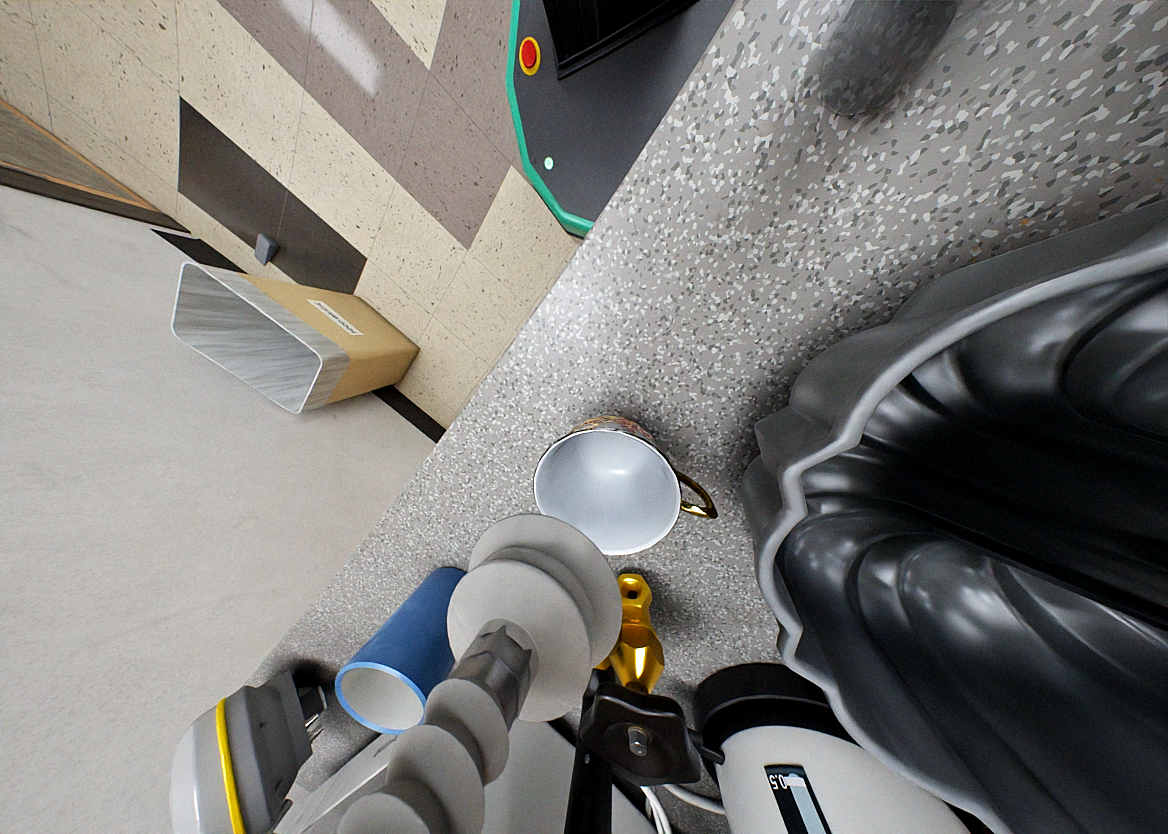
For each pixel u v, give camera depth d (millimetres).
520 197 972
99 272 964
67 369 774
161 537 661
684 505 158
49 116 1201
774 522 120
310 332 876
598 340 200
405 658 234
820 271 165
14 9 1110
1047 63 137
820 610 195
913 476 163
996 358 162
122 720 536
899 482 170
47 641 549
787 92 147
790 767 230
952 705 172
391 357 1097
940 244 155
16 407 698
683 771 181
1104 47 135
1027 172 145
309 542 778
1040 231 150
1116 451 131
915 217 153
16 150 1093
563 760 338
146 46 1064
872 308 167
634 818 354
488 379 227
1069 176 145
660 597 271
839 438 103
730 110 152
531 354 213
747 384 192
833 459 188
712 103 152
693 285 178
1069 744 169
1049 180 146
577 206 735
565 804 319
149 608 603
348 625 384
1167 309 150
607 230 177
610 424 161
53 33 1109
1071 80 138
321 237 1154
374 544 324
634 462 214
